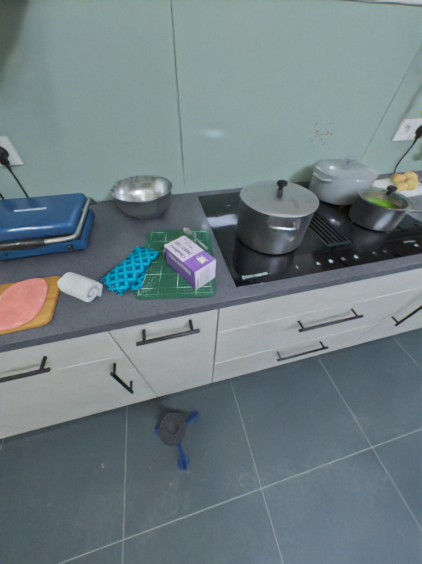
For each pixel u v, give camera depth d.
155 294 0.518
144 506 0.873
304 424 1.077
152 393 0.996
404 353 1.345
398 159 1.051
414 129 0.940
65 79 0.583
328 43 0.662
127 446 1.007
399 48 0.716
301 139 0.862
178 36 0.575
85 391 0.772
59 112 0.629
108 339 0.545
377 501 0.892
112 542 0.808
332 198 0.826
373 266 0.602
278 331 0.797
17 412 0.763
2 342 0.430
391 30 0.675
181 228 0.723
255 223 0.572
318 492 0.908
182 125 0.728
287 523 0.847
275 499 0.892
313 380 1.225
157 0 0.523
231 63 0.641
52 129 0.653
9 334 0.442
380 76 0.764
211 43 0.600
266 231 0.568
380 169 1.070
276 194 0.567
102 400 0.894
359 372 1.259
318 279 0.564
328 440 1.033
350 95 0.786
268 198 0.556
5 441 1.014
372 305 0.837
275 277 0.562
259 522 0.848
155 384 0.908
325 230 0.725
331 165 0.818
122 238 0.679
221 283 0.549
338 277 0.570
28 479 0.924
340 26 0.639
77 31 0.528
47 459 0.971
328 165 0.823
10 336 0.439
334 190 0.804
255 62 0.653
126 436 1.033
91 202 0.722
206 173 0.870
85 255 0.619
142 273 0.565
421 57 0.751
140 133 0.715
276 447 1.012
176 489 0.909
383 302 0.842
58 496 0.890
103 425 1.063
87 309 0.488
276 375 1.241
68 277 0.484
